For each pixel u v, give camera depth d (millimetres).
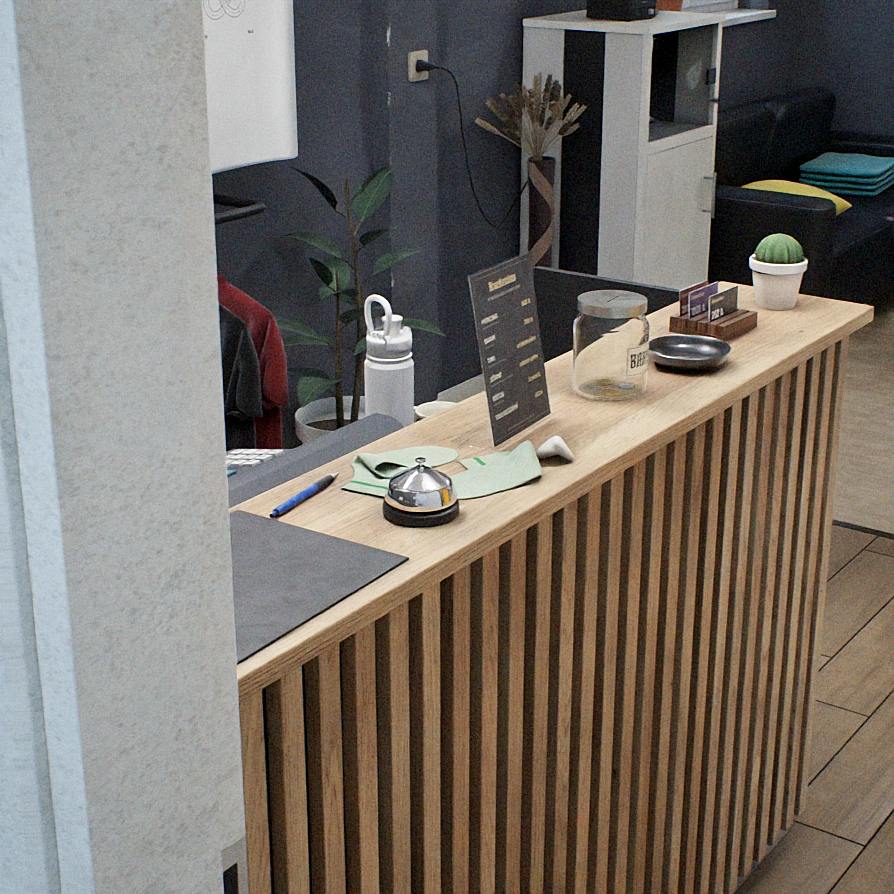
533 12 5052
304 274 4378
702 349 2258
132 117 822
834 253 5440
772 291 2474
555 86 4798
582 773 2051
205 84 888
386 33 4377
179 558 920
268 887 1527
